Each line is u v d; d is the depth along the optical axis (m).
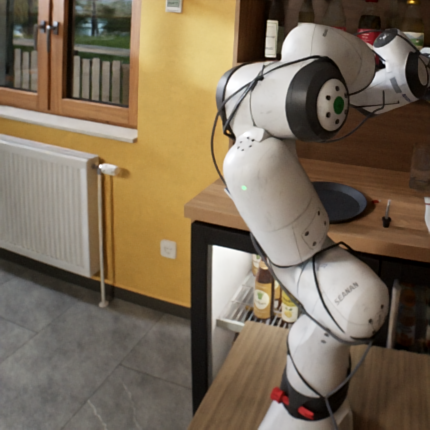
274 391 0.587
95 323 1.589
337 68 0.548
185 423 1.199
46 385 1.248
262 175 0.470
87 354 1.420
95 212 1.706
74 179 1.668
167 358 1.464
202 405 0.664
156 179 1.695
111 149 1.735
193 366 1.085
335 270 0.564
